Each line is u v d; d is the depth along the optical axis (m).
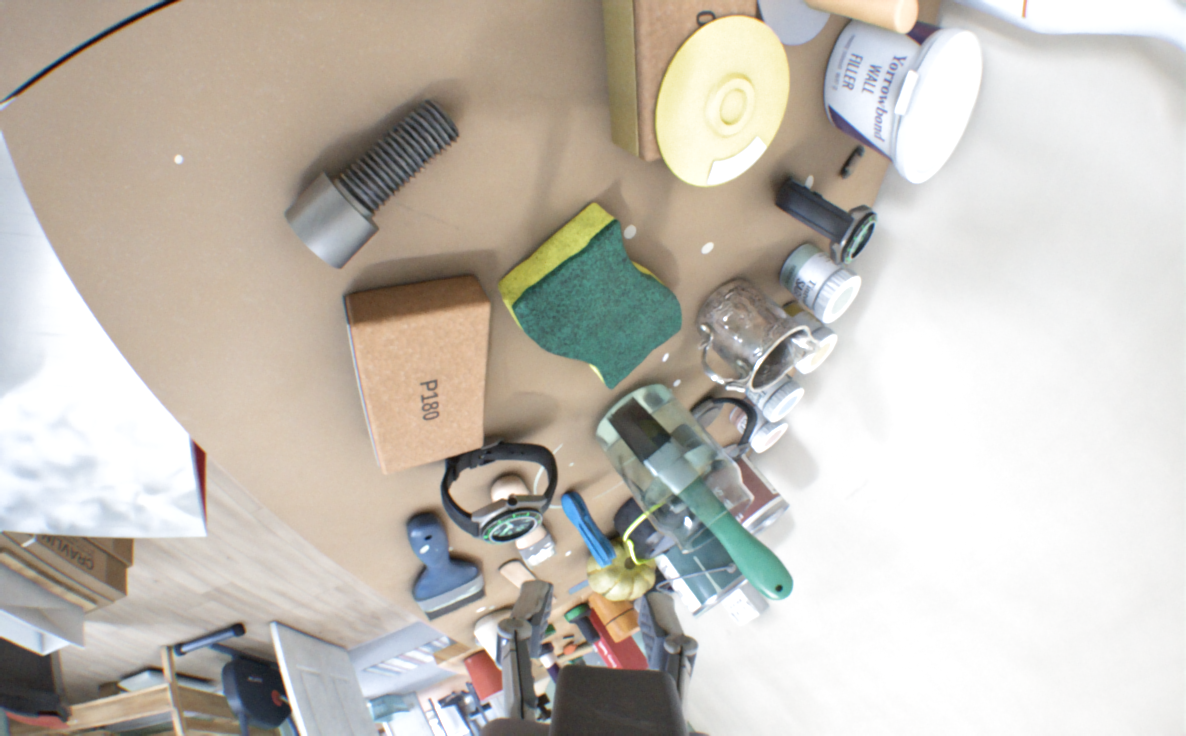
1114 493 0.236
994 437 0.357
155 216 0.100
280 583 1.427
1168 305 0.168
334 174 0.136
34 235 0.118
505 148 0.170
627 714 0.060
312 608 1.681
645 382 0.361
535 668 0.530
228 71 0.089
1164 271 0.165
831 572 0.660
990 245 0.308
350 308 0.163
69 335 0.170
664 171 0.224
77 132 0.062
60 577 0.479
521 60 0.146
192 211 0.109
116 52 0.058
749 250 0.317
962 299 0.352
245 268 0.136
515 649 0.117
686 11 0.137
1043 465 0.308
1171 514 0.177
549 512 0.432
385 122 0.135
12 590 0.308
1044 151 0.230
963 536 0.415
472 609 0.521
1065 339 0.266
